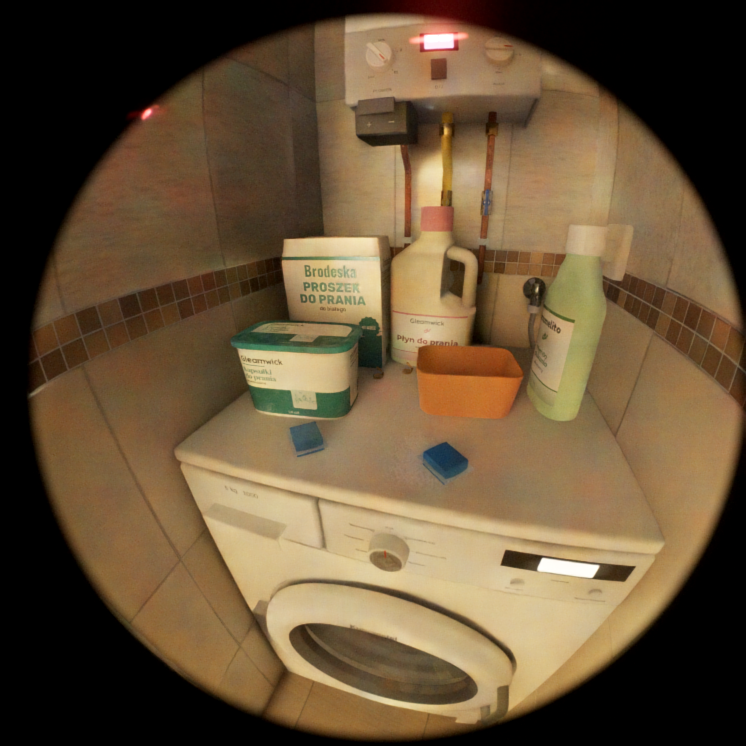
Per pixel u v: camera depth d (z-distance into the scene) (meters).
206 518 0.402
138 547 0.368
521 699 0.519
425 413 0.476
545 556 0.304
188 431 0.448
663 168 0.324
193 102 0.358
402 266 0.548
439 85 0.423
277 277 0.625
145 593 0.374
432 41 0.392
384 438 0.423
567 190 0.614
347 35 0.412
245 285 0.536
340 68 0.611
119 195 0.298
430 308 0.560
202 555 0.488
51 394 0.258
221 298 0.485
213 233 0.449
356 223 0.762
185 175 0.380
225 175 0.450
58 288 0.254
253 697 0.632
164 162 0.345
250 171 0.501
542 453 0.391
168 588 0.416
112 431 0.333
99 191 0.272
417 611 0.393
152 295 0.366
